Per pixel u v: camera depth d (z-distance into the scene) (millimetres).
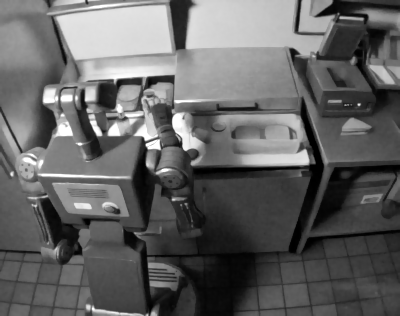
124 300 1155
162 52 1797
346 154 1466
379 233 2184
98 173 874
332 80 1650
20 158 960
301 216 2013
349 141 1523
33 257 2149
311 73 1757
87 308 1195
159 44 1743
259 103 1611
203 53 1782
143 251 1128
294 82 1654
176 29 1800
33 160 958
